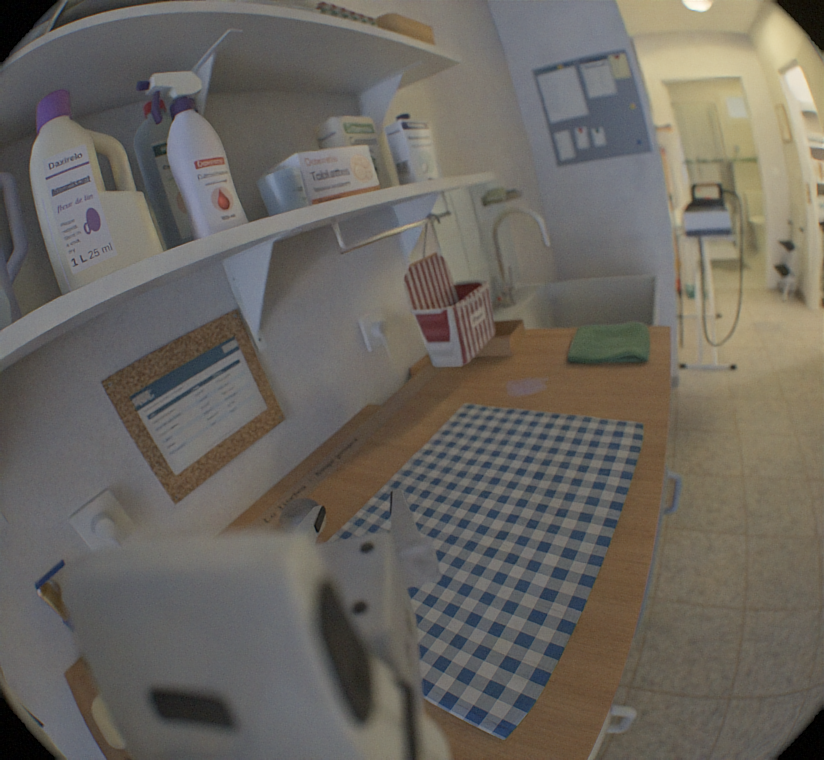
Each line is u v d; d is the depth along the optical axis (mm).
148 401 521
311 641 58
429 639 364
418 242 1084
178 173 386
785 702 476
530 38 1547
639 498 453
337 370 857
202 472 596
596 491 484
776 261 2674
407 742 67
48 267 388
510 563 427
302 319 775
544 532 454
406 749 65
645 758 611
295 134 721
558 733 241
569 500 489
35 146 235
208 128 395
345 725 55
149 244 356
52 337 359
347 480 678
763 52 1521
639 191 1704
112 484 478
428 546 188
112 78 334
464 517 519
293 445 764
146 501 521
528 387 794
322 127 666
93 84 316
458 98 1262
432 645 357
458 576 432
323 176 550
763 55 1562
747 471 1353
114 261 327
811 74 804
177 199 466
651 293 1372
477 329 849
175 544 68
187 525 577
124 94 397
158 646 55
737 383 1891
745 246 4204
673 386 2084
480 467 606
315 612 64
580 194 1883
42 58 170
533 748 235
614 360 774
